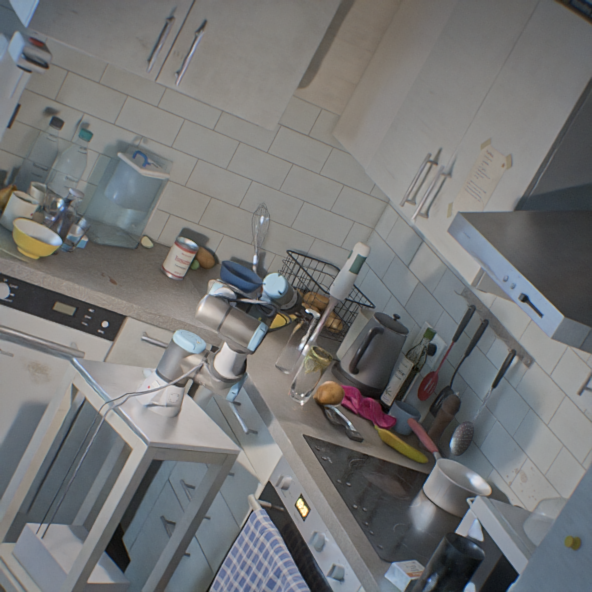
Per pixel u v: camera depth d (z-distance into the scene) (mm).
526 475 4396
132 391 4303
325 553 4036
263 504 4317
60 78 4862
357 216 5407
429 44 4860
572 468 4244
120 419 4160
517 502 4396
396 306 5194
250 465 4487
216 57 4627
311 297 5258
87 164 5021
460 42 4674
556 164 4186
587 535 3107
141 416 4185
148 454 4099
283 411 4419
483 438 4606
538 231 4020
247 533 4250
